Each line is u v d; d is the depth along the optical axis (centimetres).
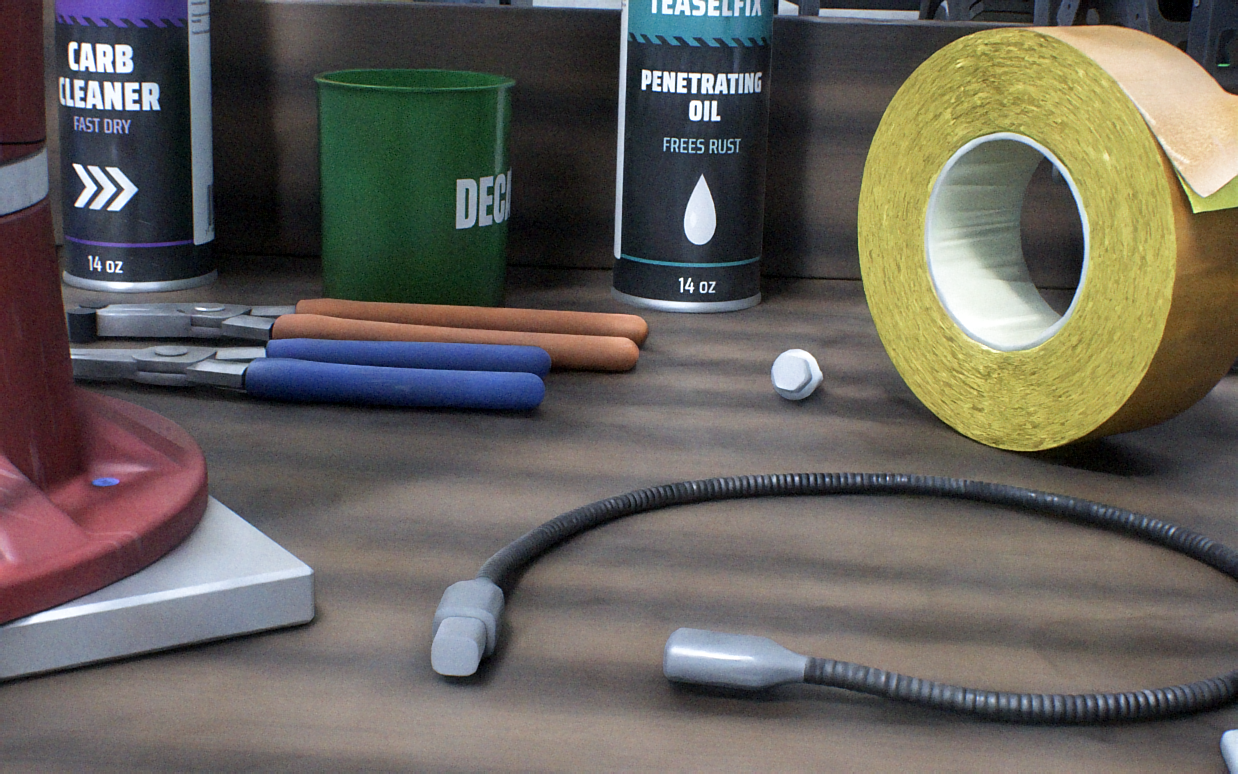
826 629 47.2
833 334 78.7
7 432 45.3
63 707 41.5
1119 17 70.9
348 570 50.2
